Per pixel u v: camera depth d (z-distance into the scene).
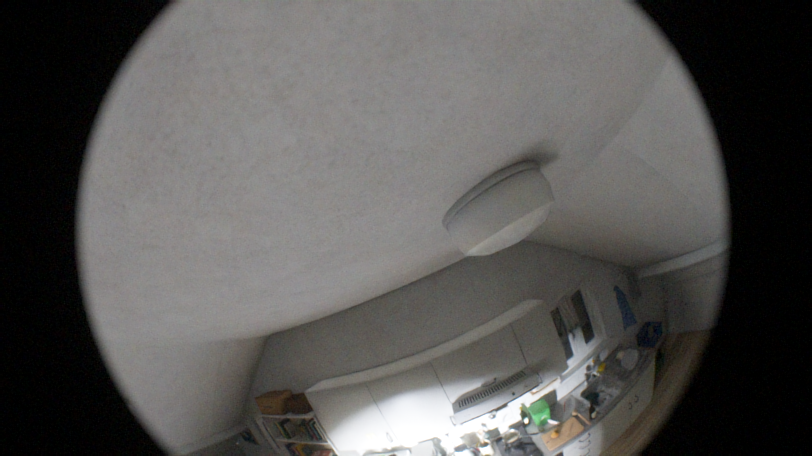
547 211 0.298
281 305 0.534
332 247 0.298
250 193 0.129
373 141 0.145
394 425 0.995
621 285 1.256
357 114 0.116
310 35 0.057
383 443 0.939
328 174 0.156
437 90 0.119
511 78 0.122
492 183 0.293
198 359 0.779
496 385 0.994
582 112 0.200
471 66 0.105
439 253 0.793
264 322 0.742
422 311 1.552
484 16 0.067
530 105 0.162
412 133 0.153
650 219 0.574
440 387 1.065
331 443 0.997
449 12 0.064
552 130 0.227
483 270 1.582
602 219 0.843
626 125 0.316
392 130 0.142
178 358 0.591
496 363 1.063
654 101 0.161
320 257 0.314
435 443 1.113
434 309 1.544
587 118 0.222
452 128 0.164
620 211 0.692
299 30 0.052
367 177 0.183
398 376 1.127
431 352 1.315
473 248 0.345
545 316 1.101
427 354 1.305
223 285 0.240
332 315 1.633
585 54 0.092
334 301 0.877
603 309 1.243
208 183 0.097
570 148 0.324
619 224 0.791
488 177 0.296
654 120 0.209
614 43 0.064
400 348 1.478
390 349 1.485
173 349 0.564
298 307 0.676
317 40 0.061
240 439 1.125
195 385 0.694
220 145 0.082
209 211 0.116
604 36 0.061
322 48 0.066
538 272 1.496
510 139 0.215
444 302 1.550
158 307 0.173
